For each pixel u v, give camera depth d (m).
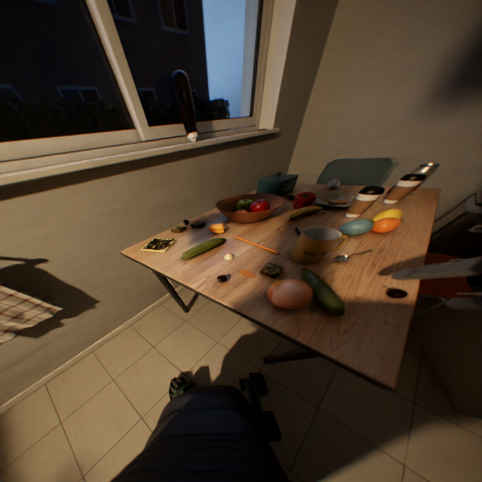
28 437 0.728
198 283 0.396
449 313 0.750
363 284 0.338
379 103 0.889
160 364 0.903
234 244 0.512
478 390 0.603
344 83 0.902
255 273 0.400
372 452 0.588
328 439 0.624
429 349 0.789
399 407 0.668
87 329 0.873
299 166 1.315
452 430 0.606
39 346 0.733
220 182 0.910
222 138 0.720
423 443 0.591
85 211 0.550
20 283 0.543
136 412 0.753
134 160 0.560
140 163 0.578
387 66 0.798
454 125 0.817
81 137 0.521
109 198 0.576
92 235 0.610
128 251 0.554
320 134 1.108
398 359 0.231
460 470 0.540
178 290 1.283
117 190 0.579
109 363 0.938
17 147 0.449
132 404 0.778
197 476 0.174
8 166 0.438
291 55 0.743
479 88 0.720
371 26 0.747
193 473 0.179
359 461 0.576
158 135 0.641
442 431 0.607
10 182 0.388
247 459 0.214
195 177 0.775
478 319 0.653
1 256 0.472
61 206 0.499
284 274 0.386
